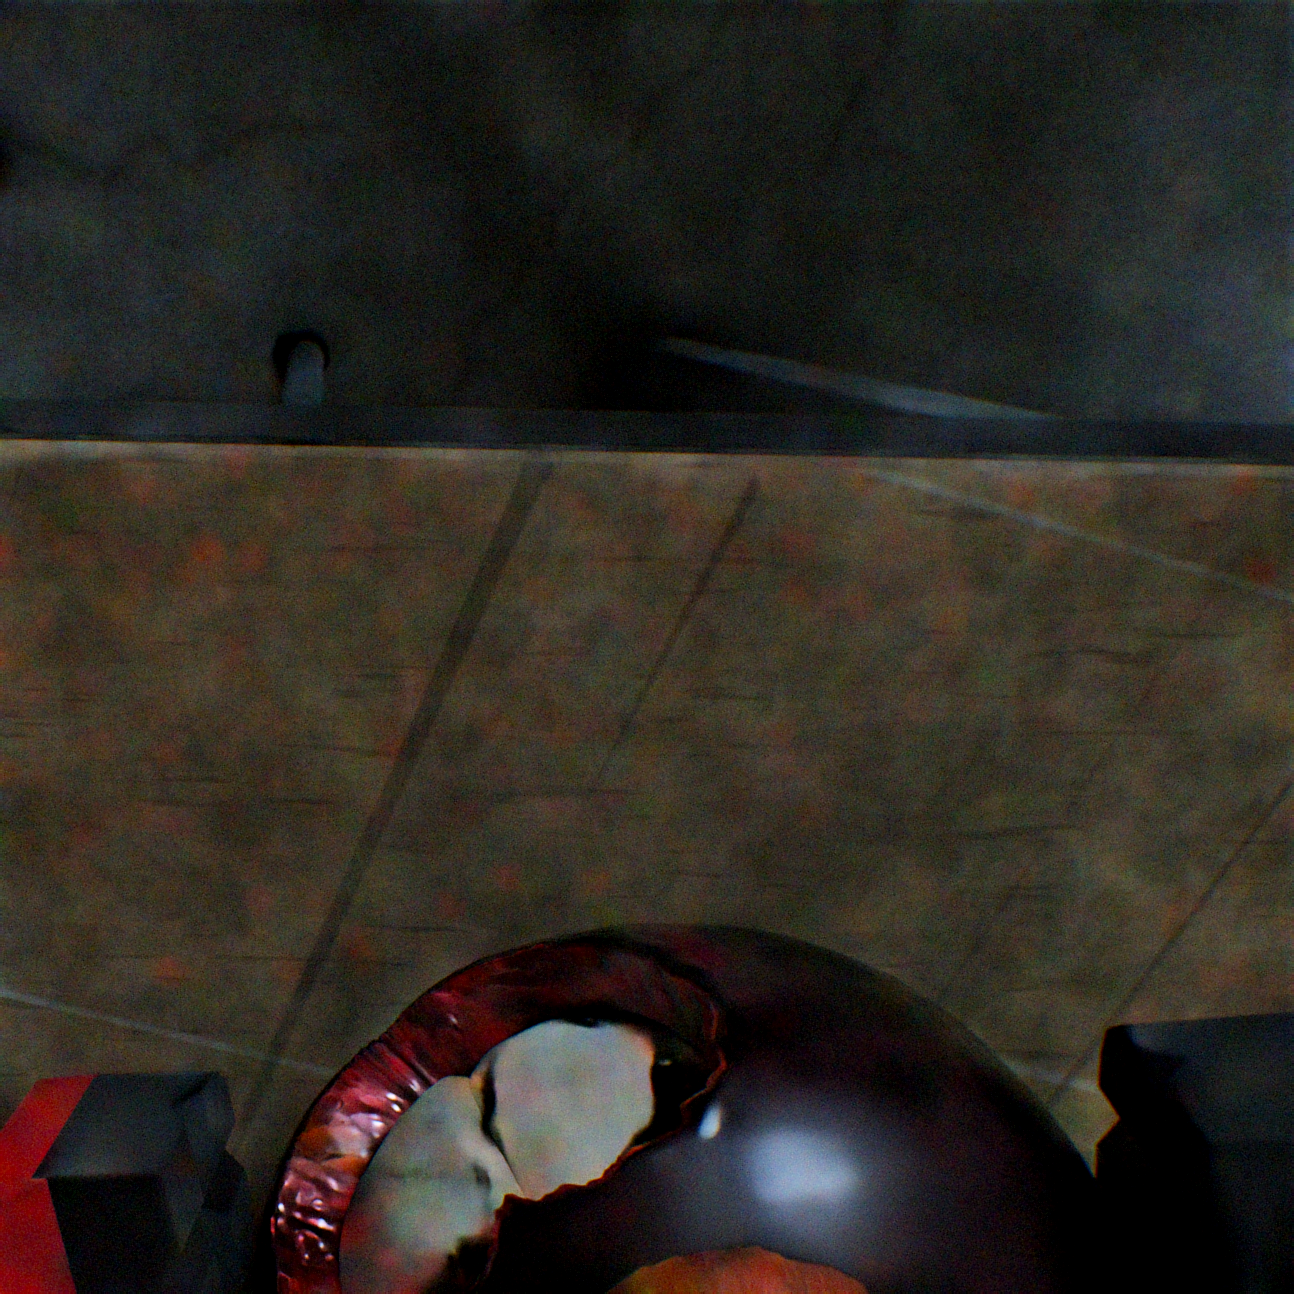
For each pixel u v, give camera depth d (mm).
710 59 738
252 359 807
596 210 771
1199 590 106
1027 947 119
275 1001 123
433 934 119
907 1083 84
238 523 105
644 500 103
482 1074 101
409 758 113
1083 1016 122
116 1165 93
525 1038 101
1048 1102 126
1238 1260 76
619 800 114
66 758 113
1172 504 103
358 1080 110
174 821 115
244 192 770
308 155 761
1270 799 113
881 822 114
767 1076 83
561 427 113
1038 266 779
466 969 106
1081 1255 83
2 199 773
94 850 117
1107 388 806
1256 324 790
